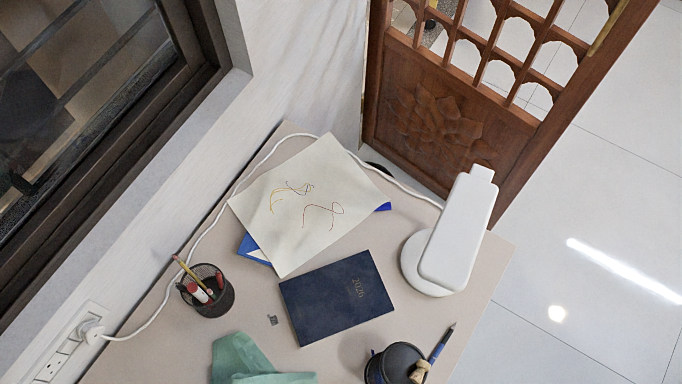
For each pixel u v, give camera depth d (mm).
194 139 941
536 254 1835
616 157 1991
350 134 1798
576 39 1038
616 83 2131
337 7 1172
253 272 1045
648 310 1751
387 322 1003
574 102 1141
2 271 783
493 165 1549
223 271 1047
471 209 717
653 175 1958
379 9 1363
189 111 948
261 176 1120
